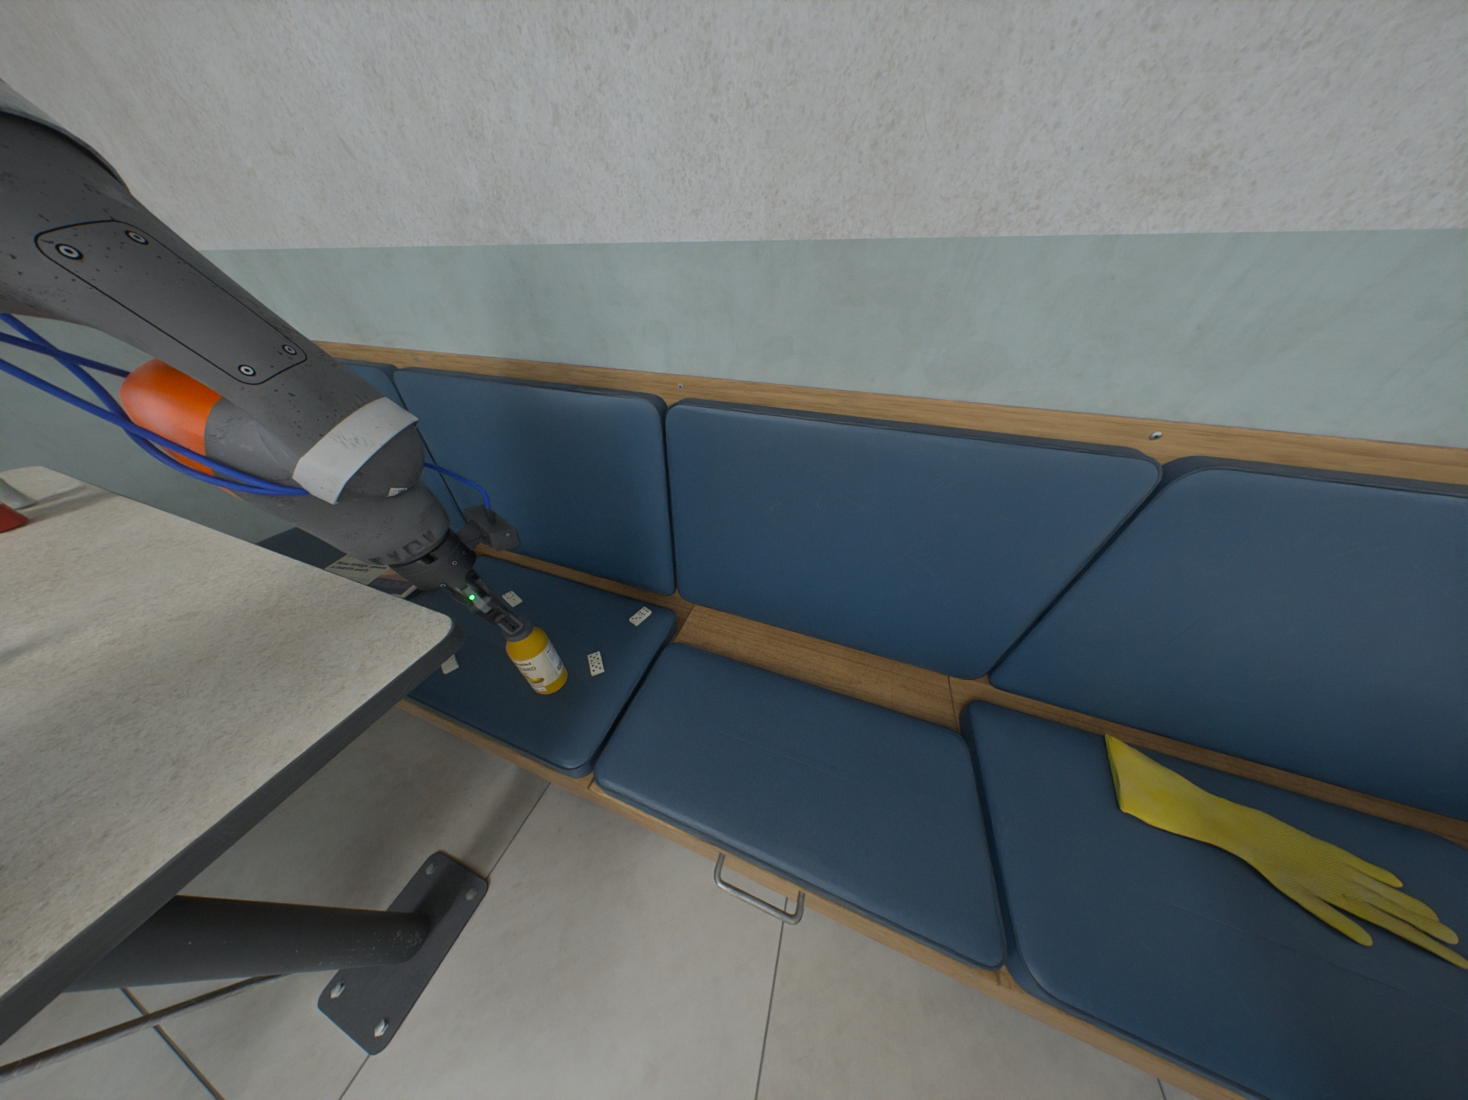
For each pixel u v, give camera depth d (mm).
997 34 268
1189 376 346
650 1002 626
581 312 515
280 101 476
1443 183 246
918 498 463
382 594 412
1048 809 488
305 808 847
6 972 186
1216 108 257
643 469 594
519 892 736
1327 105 243
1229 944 391
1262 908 413
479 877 748
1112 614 463
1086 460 381
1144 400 368
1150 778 511
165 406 240
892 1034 602
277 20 420
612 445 586
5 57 580
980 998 634
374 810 846
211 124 530
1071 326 352
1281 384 329
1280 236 281
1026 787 509
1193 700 493
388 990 628
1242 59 243
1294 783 562
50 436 858
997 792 507
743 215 385
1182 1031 346
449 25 371
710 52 322
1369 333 295
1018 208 317
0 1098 546
